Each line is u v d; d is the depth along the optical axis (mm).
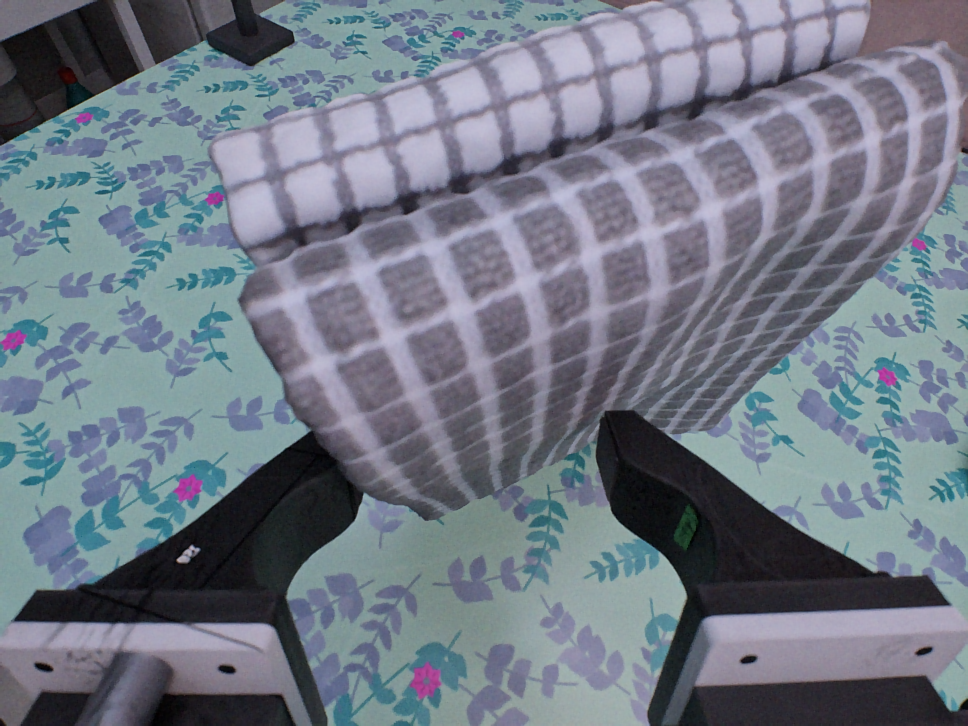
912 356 383
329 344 80
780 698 83
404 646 258
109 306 346
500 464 157
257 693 84
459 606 270
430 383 87
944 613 81
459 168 101
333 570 274
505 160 103
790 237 103
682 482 122
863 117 93
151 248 375
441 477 128
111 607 82
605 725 247
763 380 360
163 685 77
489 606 271
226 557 102
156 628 79
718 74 107
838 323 393
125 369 323
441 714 244
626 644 267
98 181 405
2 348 323
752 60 107
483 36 565
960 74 99
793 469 326
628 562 289
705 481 122
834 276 123
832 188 95
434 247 83
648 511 130
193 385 322
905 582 86
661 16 103
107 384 317
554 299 87
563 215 85
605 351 104
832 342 383
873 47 518
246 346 339
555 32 103
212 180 416
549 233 84
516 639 264
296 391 81
